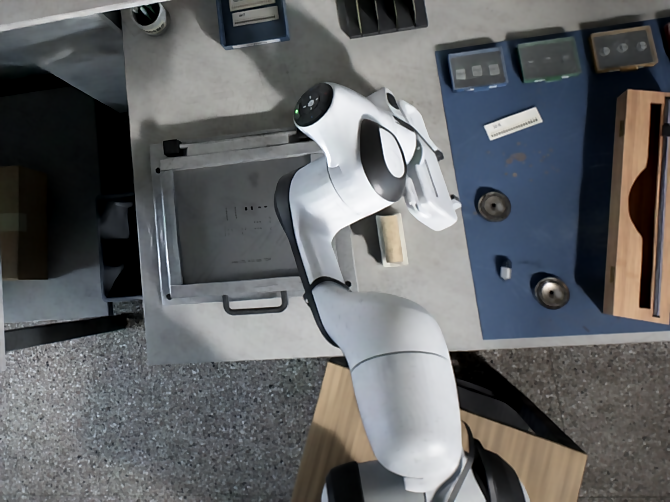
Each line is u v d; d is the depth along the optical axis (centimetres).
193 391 236.7
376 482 93.4
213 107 158.5
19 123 255.5
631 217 132.1
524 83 141.6
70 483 242.9
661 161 127.1
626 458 200.9
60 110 251.9
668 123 126.9
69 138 249.2
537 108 140.2
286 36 153.9
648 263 130.2
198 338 151.0
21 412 251.8
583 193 135.5
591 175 135.6
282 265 145.7
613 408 203.7
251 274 147.2
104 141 260.3
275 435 227.4
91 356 248.2
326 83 115.3
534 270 135.6
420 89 147.0
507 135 140.8
